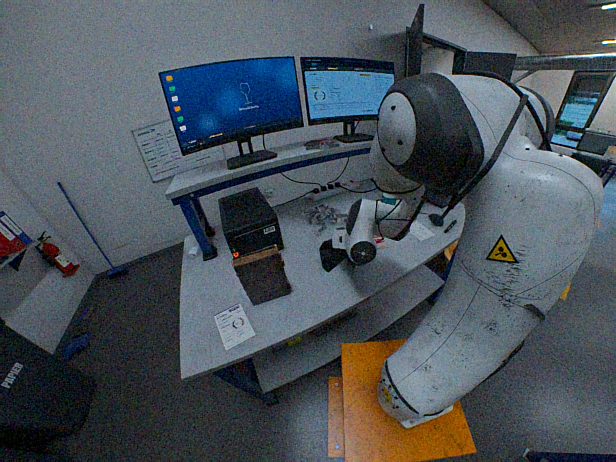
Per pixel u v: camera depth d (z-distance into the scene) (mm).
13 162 1029
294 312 615
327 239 905
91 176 1460
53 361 736
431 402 176
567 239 86
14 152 1006
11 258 843
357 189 1304
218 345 524
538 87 4427
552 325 1018
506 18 2635
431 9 2051
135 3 984
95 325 1369
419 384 187
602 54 1911
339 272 739
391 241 852
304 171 2676
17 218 1074
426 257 748
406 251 790
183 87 556
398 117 141
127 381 1008
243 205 867
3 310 814
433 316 216
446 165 133
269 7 1436
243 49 1578
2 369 490
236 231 714
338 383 1040
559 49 3427
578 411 604
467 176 127
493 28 2704
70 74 1006
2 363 498
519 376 839
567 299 1139
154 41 1200
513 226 110
